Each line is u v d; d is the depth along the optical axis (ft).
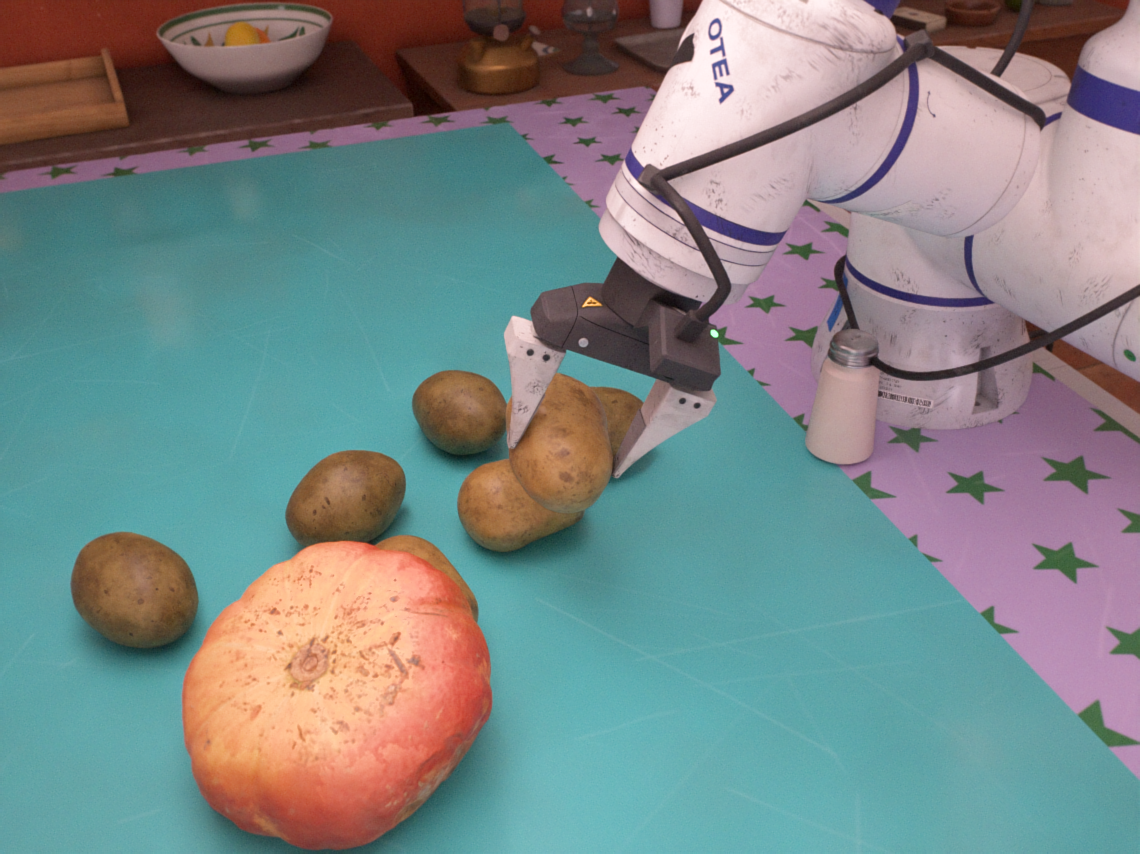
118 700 2.449
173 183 4.979
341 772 1.946
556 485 2.334
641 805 2.192
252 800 1.998
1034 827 2.130
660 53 7.251
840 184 2.025
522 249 4.325
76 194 4.897
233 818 2.052
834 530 2.876
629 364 2.209
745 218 1.956
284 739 1.973
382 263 4.249
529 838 2.135
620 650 2.540
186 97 6.411
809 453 3.160
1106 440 3.184
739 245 1.988
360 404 3.427
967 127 2.057
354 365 3.622
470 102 6.532
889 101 1.941
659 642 2.558
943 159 2.054
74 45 6.776
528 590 2.714
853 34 1.795
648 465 3.129
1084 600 2.644
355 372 3.586
